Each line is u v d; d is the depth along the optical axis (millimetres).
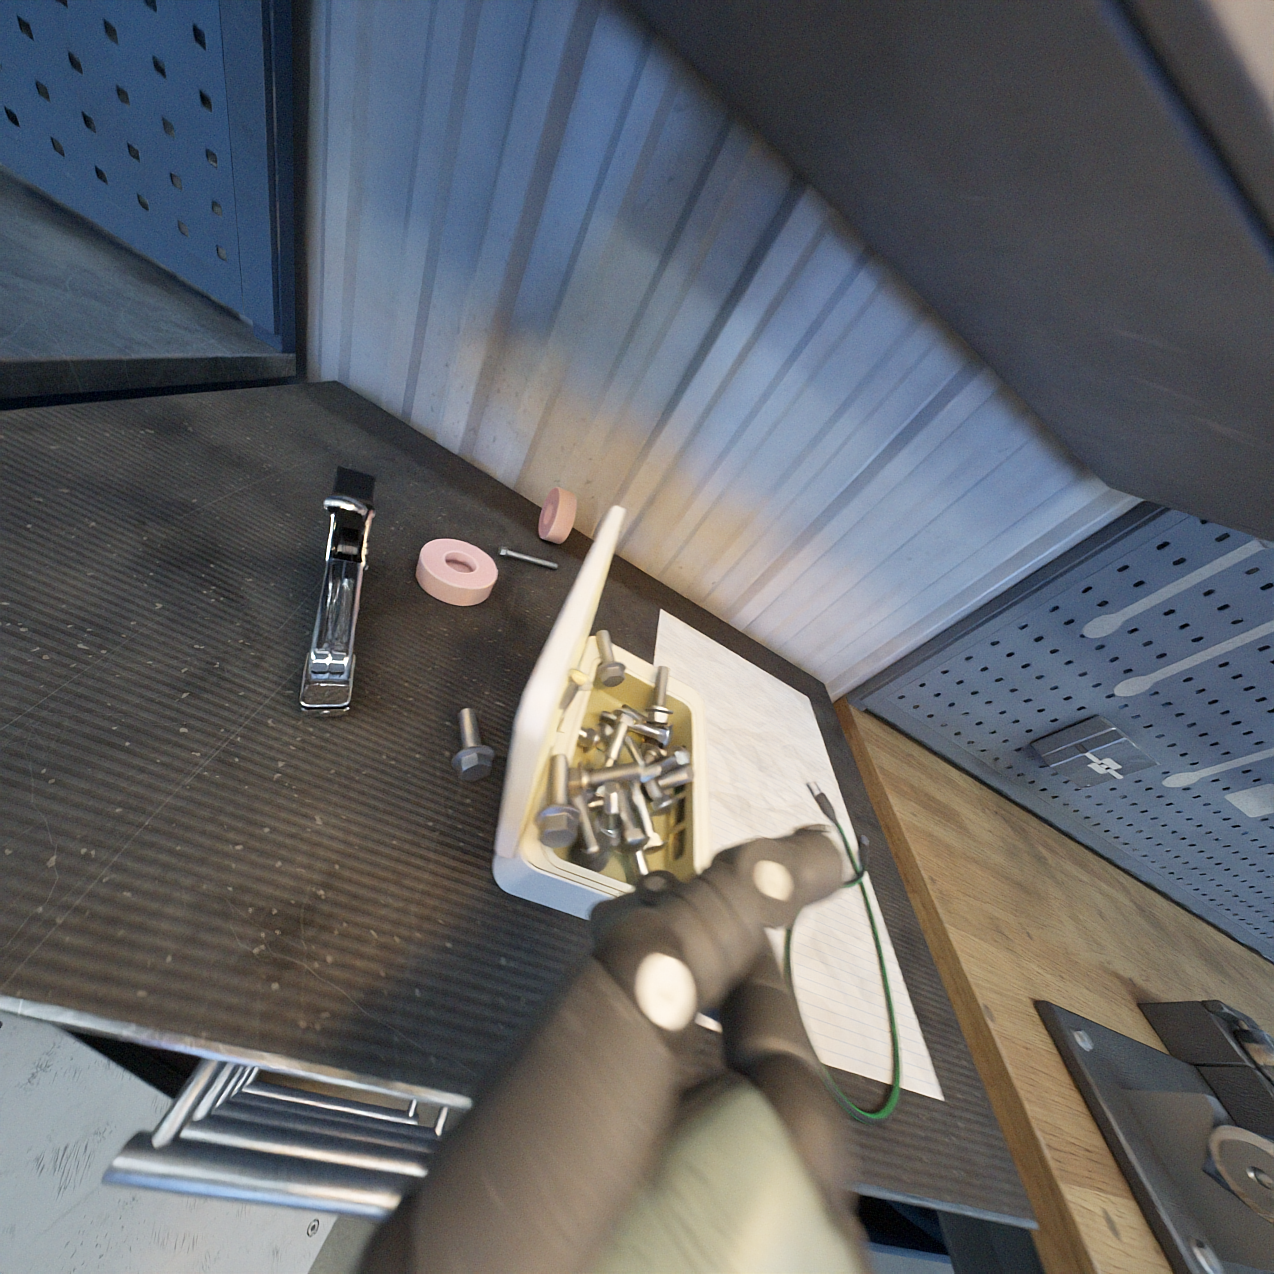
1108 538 468
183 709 204
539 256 413
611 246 398
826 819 434
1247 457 261
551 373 472
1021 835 713
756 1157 69
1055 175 190
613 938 94
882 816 541
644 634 485
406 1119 474
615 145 355
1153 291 206
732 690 508
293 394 427
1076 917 610
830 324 409
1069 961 511
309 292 461
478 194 391
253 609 255
